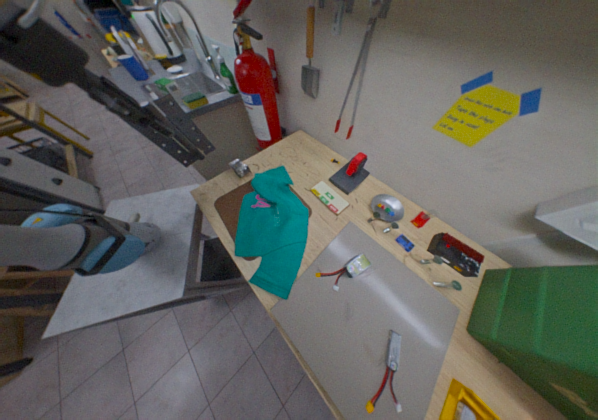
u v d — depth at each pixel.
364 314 0.290
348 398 0.233
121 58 0.737
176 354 0.863
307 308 0.294
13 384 0.795
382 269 0.333
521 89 0.214
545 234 0.282
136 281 0.421
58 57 0.178
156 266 0.442
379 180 0.514
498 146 0.264
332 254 0.349
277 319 0.284
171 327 0.927
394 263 0.340
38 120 1.392
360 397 0.234
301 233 0.386
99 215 0.362
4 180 0.874
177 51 0.908
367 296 0.306
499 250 0.369
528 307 0.238
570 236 0.260
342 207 0.419
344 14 0.308
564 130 0.209
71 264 0.264
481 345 0.277
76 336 0.900
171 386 0.797
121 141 1.887
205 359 0.853
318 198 0.449
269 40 0.491
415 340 0.270
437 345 0.267
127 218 0.525
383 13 0.265
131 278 0.425
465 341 0.280
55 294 0.720
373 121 0.402
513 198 0.291
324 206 0.434
